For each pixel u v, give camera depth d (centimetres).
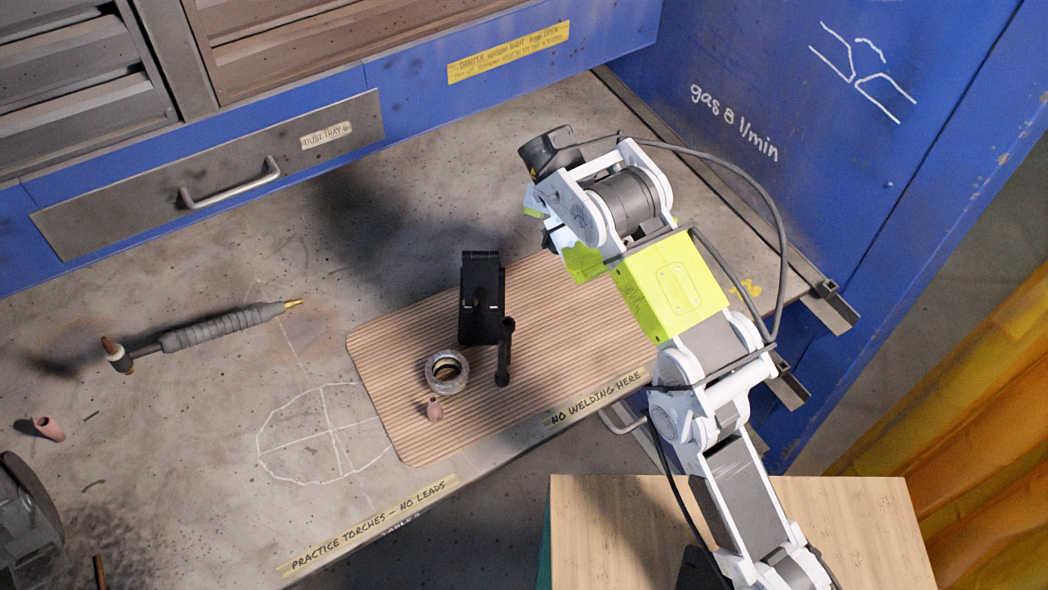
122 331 108.0
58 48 78.2
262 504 94.2
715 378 69.0
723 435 69.5
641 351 107.9
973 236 243.0
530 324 110.0
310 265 115.5
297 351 106.9
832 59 97.4
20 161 84.5
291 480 96.1
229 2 84.2
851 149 100.9
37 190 86.0
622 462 195.8
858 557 88.5
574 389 104.1
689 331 64.8
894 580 87.1
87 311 109.7
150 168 91.8
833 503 92.1
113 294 111.5
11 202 85.3
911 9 85.2
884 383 211.3
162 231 99.3
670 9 120.3
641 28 121.1
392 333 108.5
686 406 65.4
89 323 108.6
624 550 88.2
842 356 119.3
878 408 206.8
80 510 93.1
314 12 95.1
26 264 92.0
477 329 108.7
